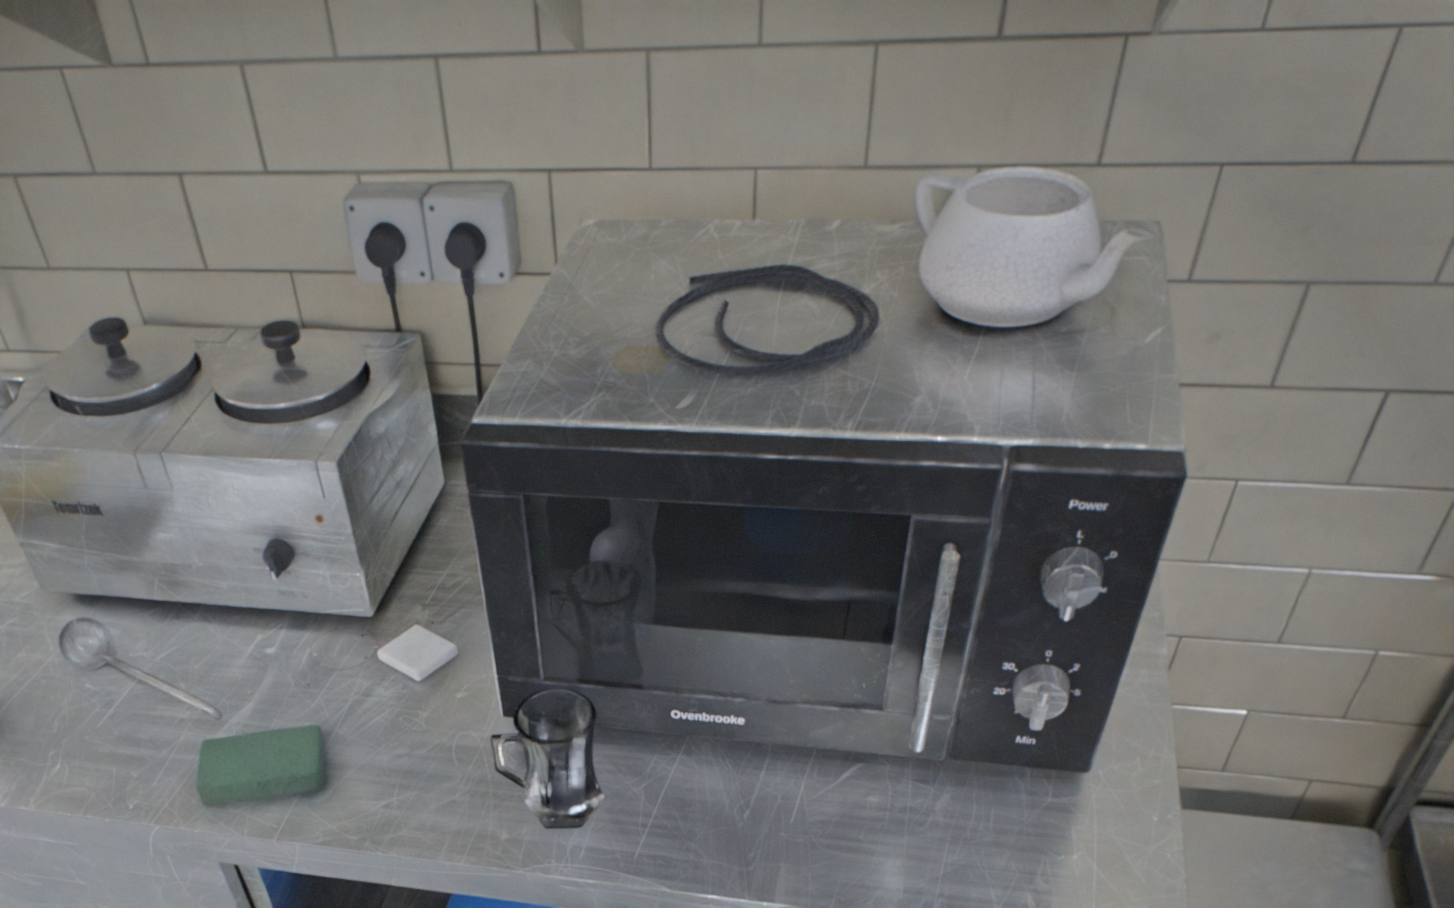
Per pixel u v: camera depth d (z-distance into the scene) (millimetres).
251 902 1499
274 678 1247
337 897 1416
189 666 1274
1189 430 1277
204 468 1187
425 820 1098
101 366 1266
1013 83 1093
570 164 1233
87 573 1328
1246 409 1248
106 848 1212
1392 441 1237
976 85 1101
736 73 1140
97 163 1351
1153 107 1081
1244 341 1202
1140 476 838
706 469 913
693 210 1237
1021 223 909
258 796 1133
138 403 1250
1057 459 854
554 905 1069
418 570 1343
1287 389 1226
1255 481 1301
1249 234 1135
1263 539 1343
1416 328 1158
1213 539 1357
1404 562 1324
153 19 1228
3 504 1284
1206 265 1162
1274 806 1602
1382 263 1126
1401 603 1359
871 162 1166
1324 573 1355
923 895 989
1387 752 1501
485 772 1130
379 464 1241
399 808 1111
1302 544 1337
